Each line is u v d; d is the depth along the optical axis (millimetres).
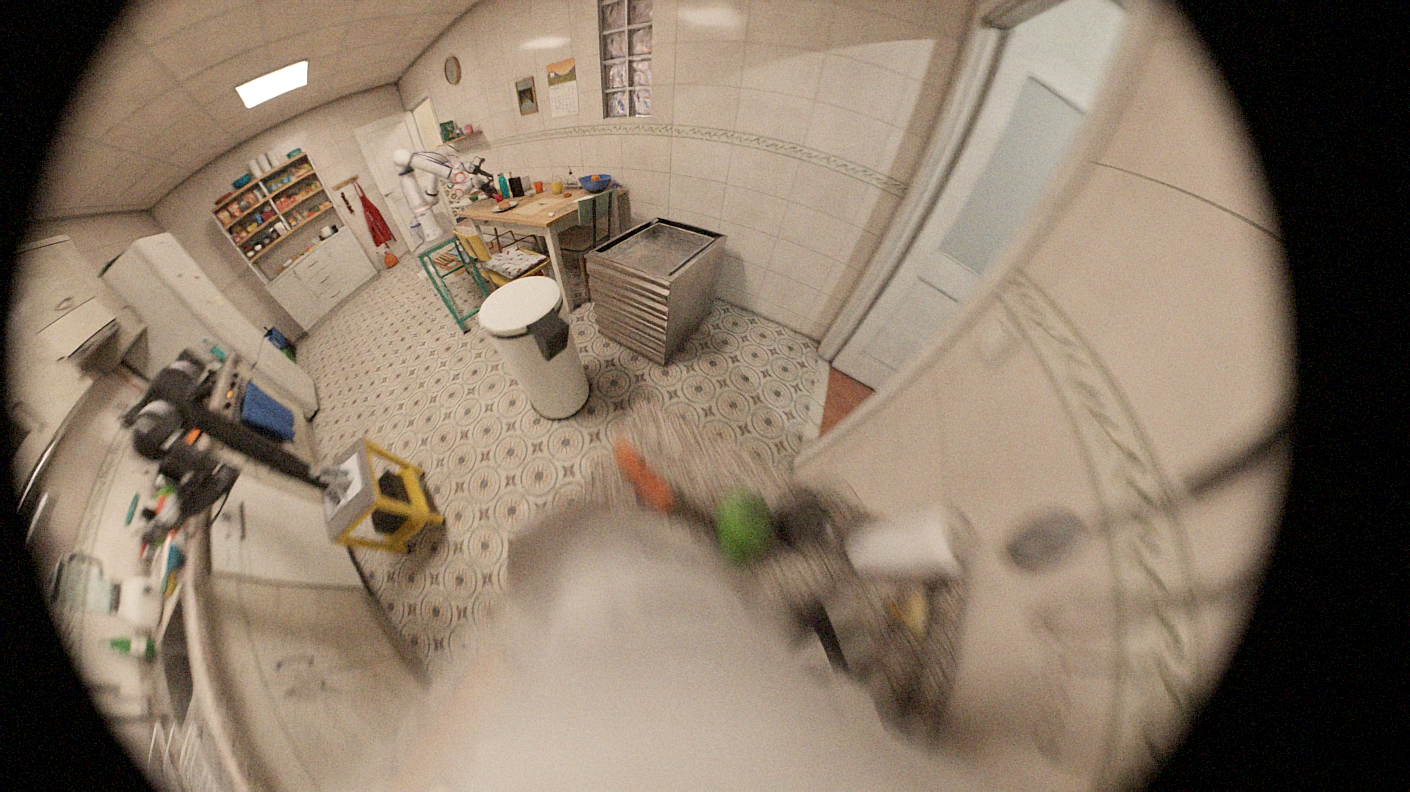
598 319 1655
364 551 805
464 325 1857
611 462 360
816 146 930
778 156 1075
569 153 1649
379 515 756
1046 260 155
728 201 1429
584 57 1000
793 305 1709
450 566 870
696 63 859
